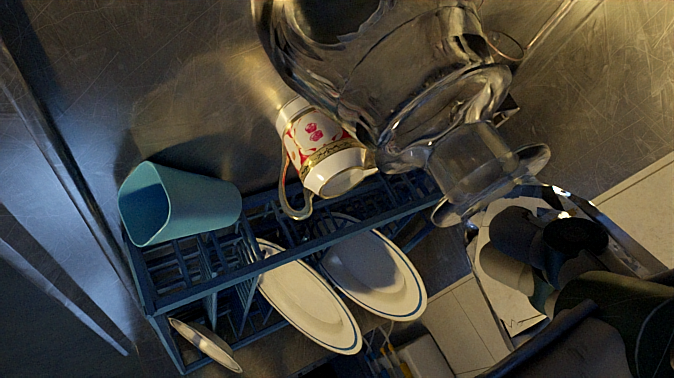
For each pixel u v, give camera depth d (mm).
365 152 341
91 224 340
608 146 520
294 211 339
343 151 322
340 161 322
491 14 388
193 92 286
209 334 654
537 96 586
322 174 324
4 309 2121
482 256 125
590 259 87
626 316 53
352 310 957
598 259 86
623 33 471
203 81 282
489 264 122
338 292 971
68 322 2678
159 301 372
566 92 548
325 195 358
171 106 287
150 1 215
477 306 906
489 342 904
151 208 360
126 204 342
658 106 461
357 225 482
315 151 325
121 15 214
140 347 788
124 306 577
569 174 577
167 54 248
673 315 50
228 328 854
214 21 245
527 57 488
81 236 373
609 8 476
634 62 469
